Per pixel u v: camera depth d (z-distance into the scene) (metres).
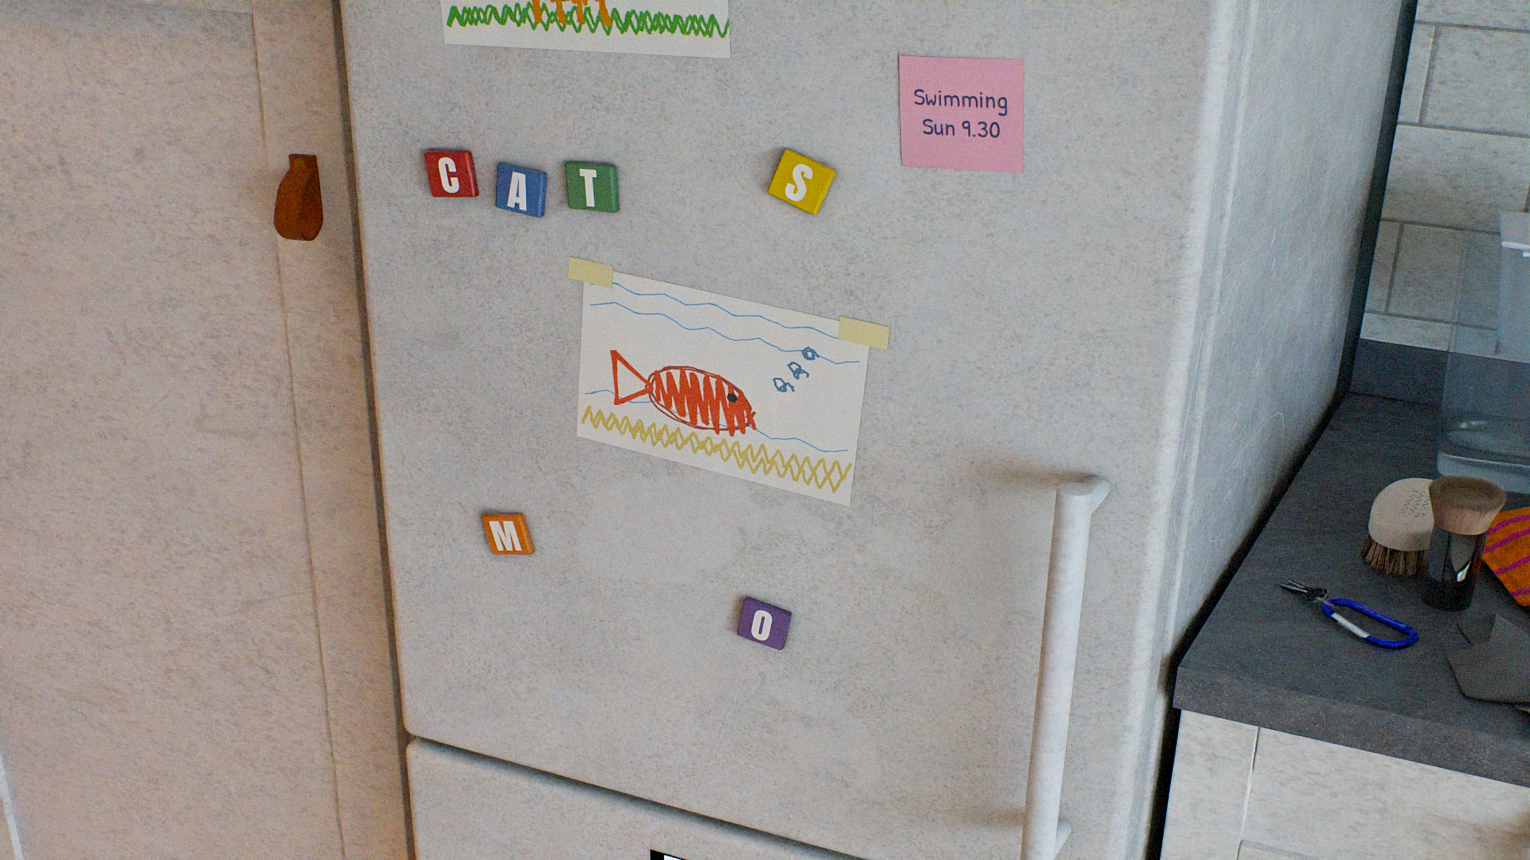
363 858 1.793
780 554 1.321
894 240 1.181
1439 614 1.358
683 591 1.372
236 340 1.593
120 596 1.798
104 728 1.895
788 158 1.180
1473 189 1.660
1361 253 1.734
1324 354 1.653
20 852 2.050
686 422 1.307
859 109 1.153
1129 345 1.143
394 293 1.370
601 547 1.388
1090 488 1.143
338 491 1.603
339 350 1.536
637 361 1.303
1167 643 1.294
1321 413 1.720
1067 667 1.191
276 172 1.485
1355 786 1.284
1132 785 1.287
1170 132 1.077
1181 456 1.182
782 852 1.442
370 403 1.552
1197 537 1.295
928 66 1.121
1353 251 1.675
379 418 1.429
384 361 1.402
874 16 1.124
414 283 1.358
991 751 1.314
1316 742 1.283
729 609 1.361
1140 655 1.233
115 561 1.780
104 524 1.764
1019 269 1.153
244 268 1.555
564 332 1.320
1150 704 1.275
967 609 1.273
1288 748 1.294
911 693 1.323
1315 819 1.319
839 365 1.235
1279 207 1.298
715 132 1.202
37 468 1.771
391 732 1.702
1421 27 1.622
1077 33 1.076
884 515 1.270
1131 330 1.138
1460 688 1.258
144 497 1.724
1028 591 1.247
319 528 1.632
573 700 1.465
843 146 1.168
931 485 1.244
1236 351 1.272
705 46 1.179
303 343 1.549
